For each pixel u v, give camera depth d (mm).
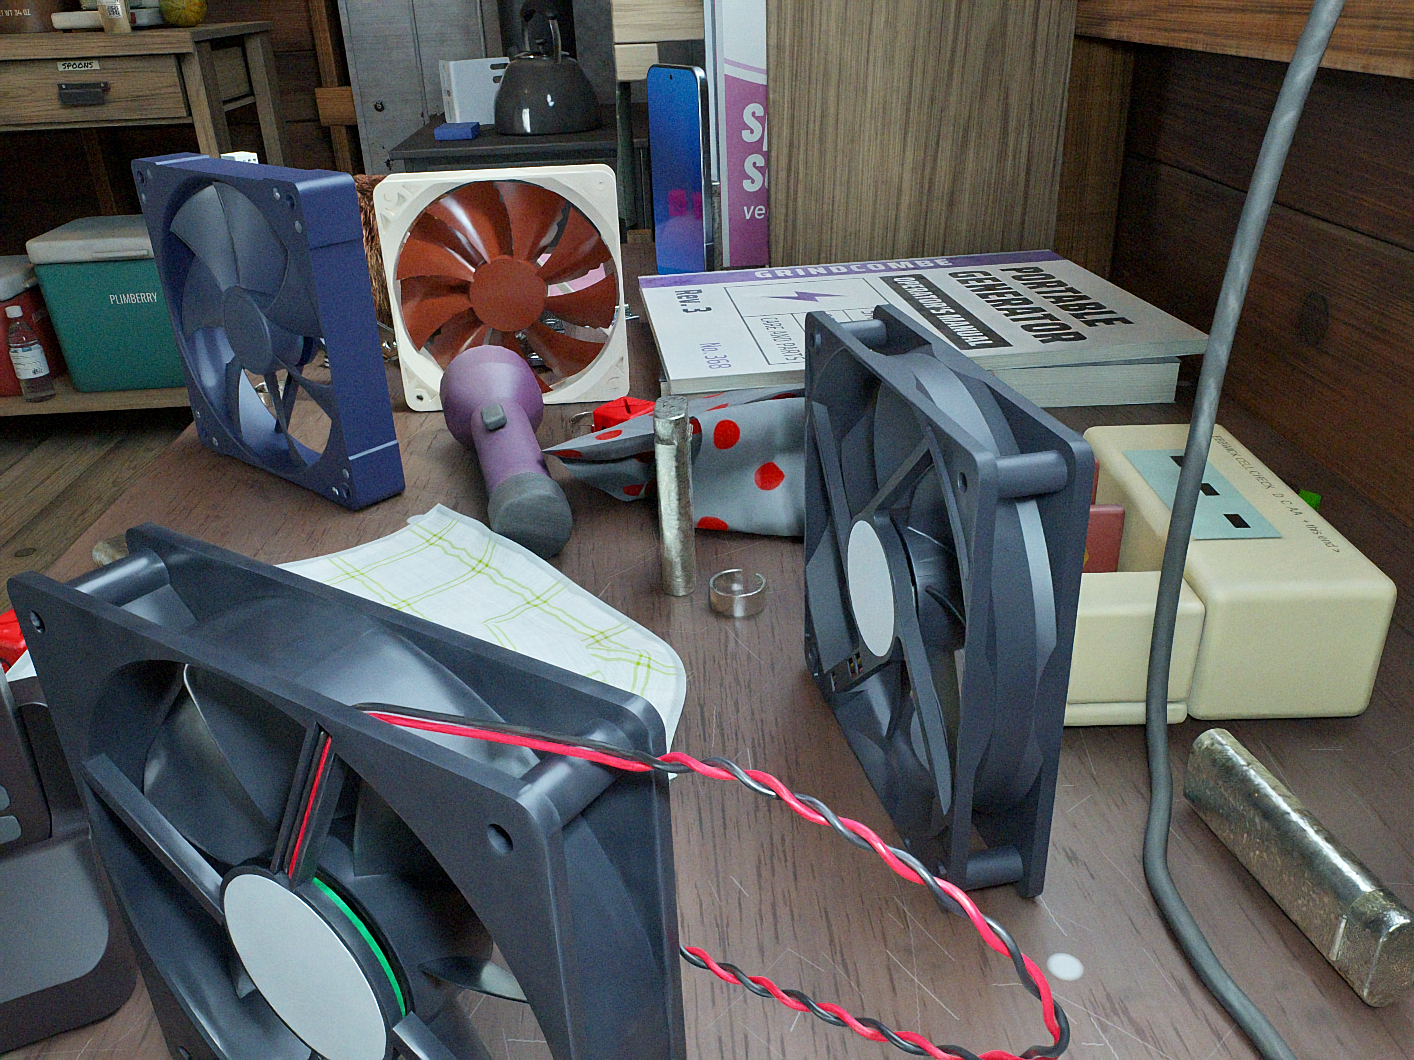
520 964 149
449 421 541
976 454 226
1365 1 470
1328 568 323
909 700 353
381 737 147
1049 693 251
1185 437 414
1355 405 640
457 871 149
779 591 425
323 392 489
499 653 164
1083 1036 245
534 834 136
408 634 172
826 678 355
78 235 2560
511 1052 247
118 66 2279
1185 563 335
